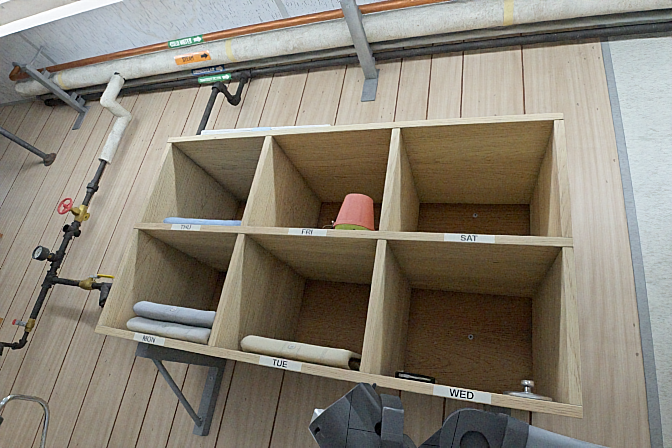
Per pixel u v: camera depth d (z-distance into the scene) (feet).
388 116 3.985
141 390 3.567
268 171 2.789
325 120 4.234
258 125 4.541
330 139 2.740
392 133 2.486
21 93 5.767
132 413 3.497
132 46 5.029
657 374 2.423
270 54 4.268
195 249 3.148
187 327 2.515
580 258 2.861
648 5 3.012
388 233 2.202
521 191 2.959
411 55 4.064
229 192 3.918
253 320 2.656
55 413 3.766
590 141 3.205
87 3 3.151
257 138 2.884
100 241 4.578
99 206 4.851
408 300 3.009
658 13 3.152
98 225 4.708
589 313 2.695
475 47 3.827
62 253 4.352
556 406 1.620
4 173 5.962
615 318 2.630
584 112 3.328
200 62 4.551
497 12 3.353
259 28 4.058
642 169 2.977
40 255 4.097
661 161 2.955
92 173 5.187
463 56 4.012
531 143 2.402
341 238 2.305
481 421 1.030
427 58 4.148
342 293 3.310
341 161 2.996
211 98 4.191
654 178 2.921
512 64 3.773
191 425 3.274
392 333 2.451
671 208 2.796
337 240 2.350
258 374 3.279
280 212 2.979
